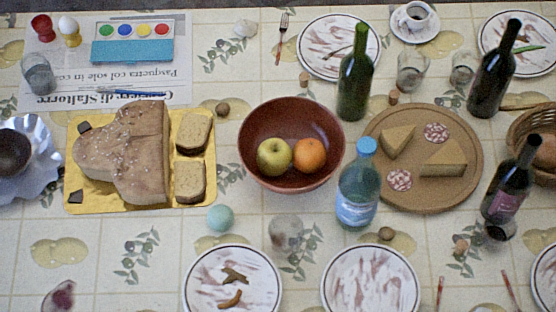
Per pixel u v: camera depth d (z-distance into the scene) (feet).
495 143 5.876
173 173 5.787
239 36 6.365
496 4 6.478
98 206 5.673
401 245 5.512
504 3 6.481
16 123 5.939
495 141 5.884
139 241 5.554
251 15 6.462
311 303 5.327
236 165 5.823
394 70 6.192
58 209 5.678
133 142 5.573
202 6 9.681
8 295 5.384
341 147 5.608
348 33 6.334
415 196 5.610
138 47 6.261
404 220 5.599
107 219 5.637
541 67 6.130
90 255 5.511
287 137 5.891
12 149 5.848
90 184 5.755
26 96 6.122
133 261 5.486
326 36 6.324
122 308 5.330
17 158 5.842
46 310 5.331
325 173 5.683
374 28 6.383
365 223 5.438
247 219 5.619
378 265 5.420
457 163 5.520
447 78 6.149
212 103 6.075
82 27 6.423
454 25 6.385
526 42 6.267
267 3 9.690
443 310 5.290
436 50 6.274
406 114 5.926
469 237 5.532
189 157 5.847
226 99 6.090
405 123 5.890
